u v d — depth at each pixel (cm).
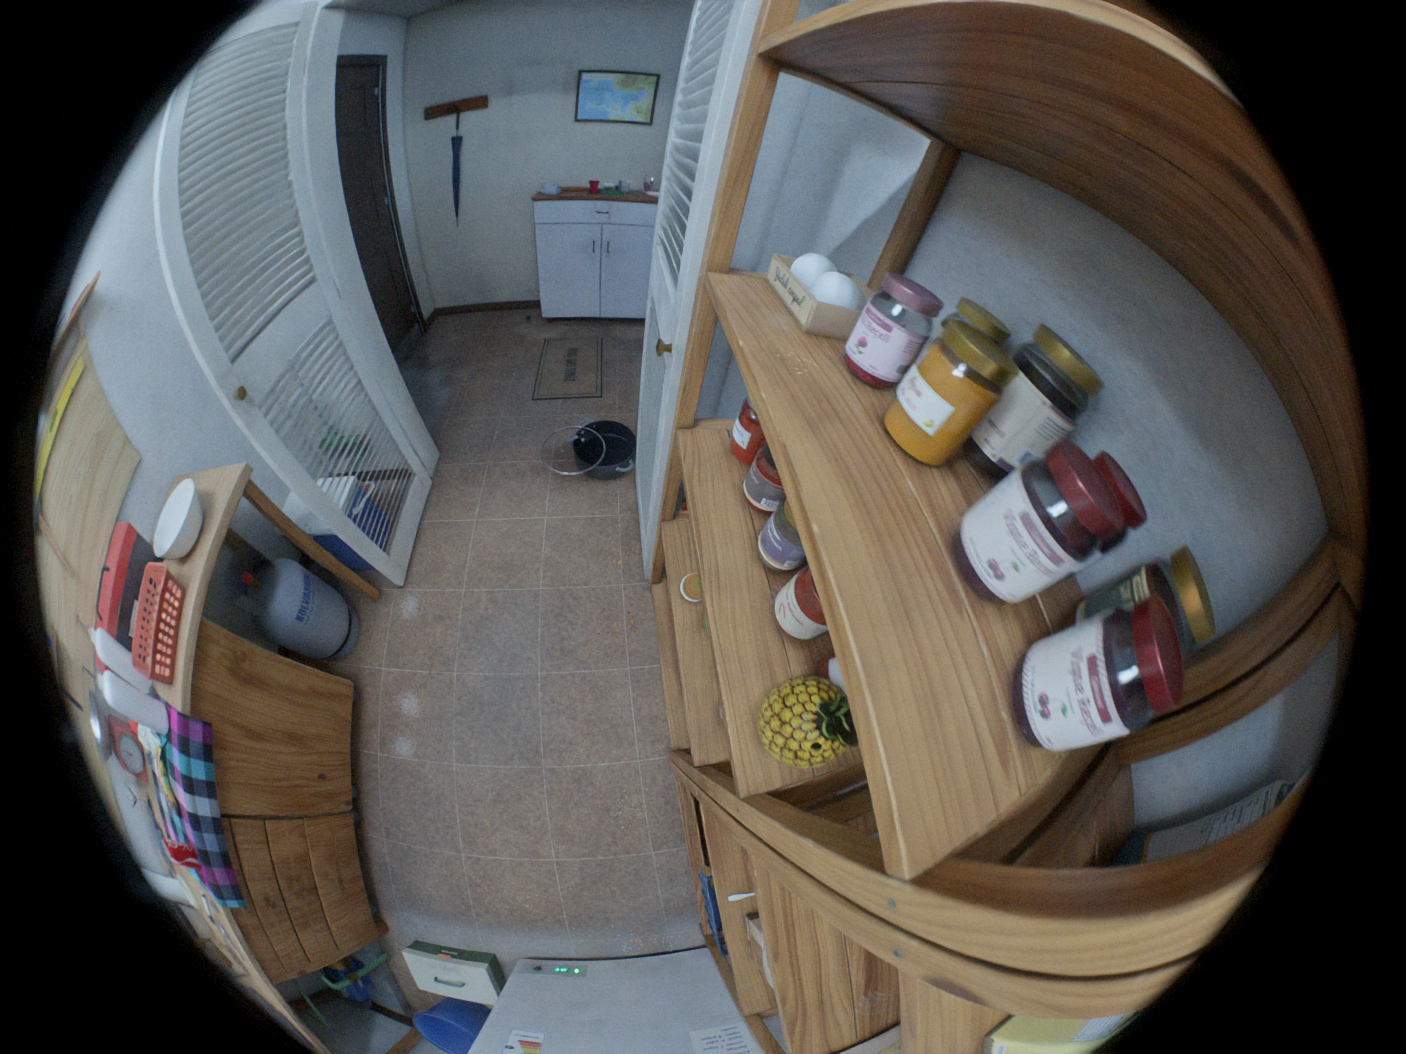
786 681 36.7
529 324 232.4
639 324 253.1
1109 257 15.2
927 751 13.9
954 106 14.4
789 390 28.4
